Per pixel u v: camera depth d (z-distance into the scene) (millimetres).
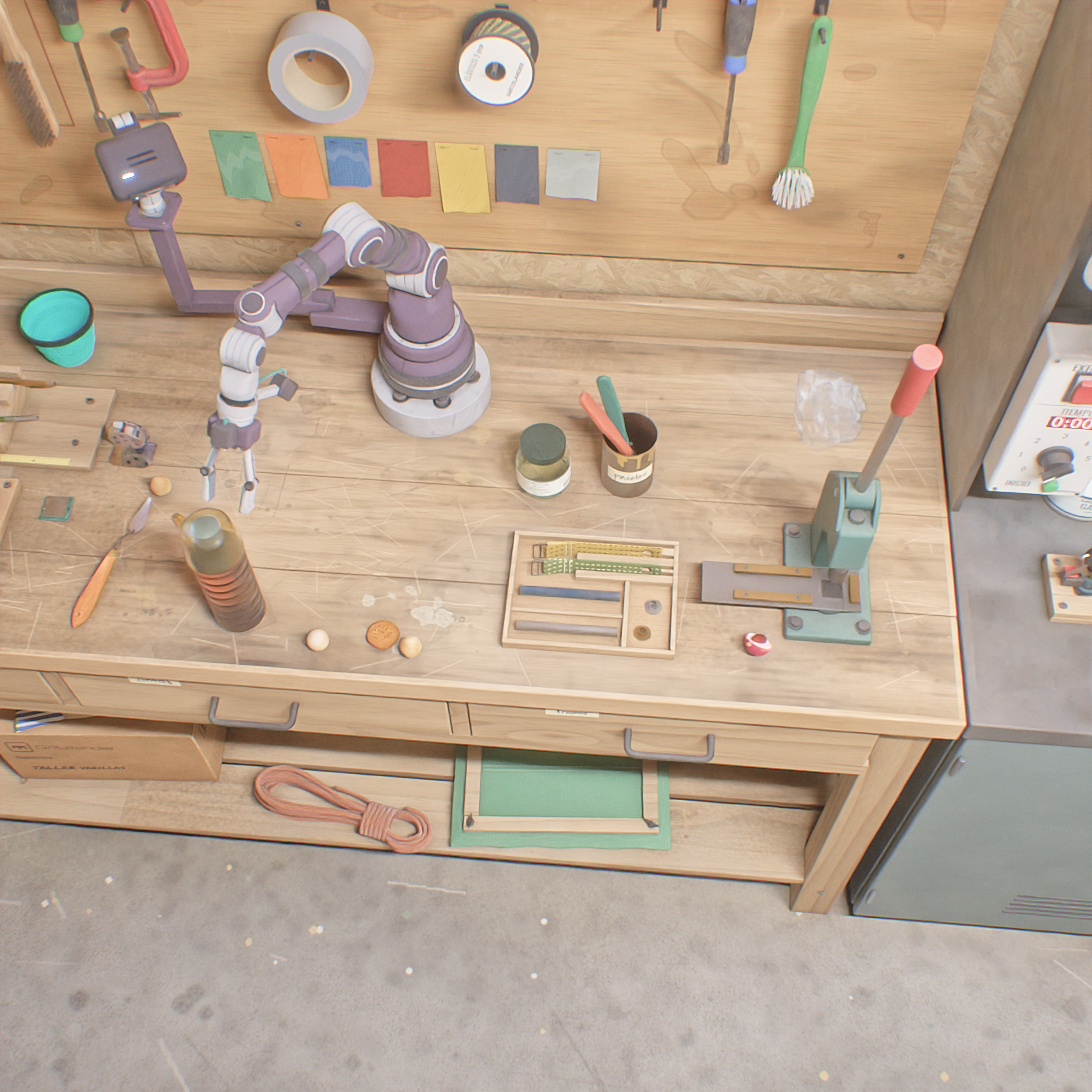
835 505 1510
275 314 1421
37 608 1685
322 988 2299
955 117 1544
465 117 1608
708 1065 2222
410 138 1644
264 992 2297
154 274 1905
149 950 2339
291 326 1941
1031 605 1668
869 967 2307
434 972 2312
